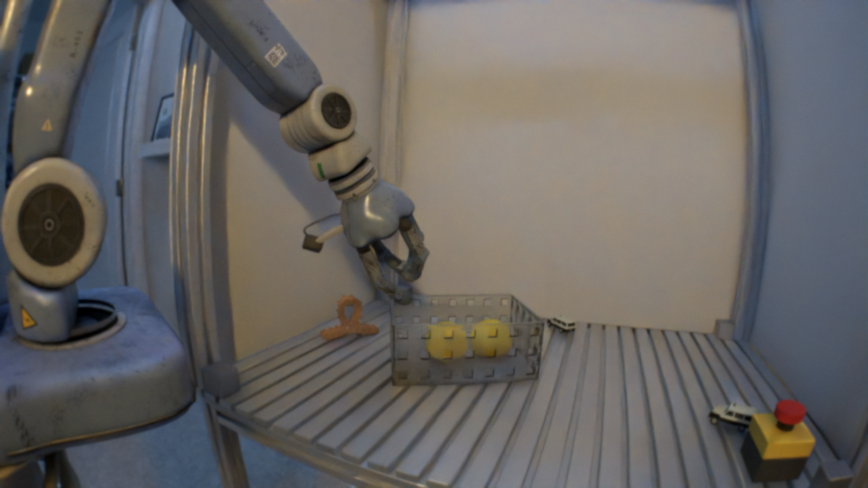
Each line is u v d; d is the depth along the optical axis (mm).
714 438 404
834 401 338
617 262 851
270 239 667
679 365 635
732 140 730
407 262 589
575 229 878
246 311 622
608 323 870
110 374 244
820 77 417
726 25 695
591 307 881
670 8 739
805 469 295
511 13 872
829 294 409
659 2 746
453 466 395
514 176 914
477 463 401
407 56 975
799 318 499
